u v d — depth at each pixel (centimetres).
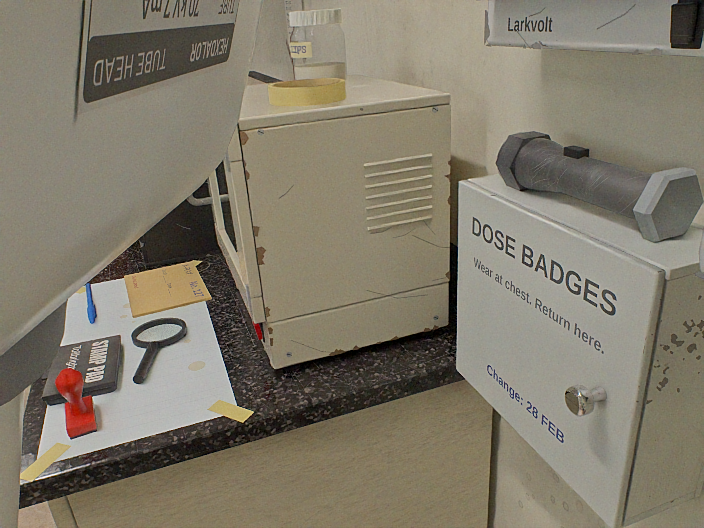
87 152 8.4
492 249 52.2
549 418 49.0
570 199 48.4
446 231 67.6
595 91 48.7
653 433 41.0
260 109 59.0
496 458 79.0
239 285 69.9
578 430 45.5
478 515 81.2
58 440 59.4
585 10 39.9
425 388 67.4
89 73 7.7
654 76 42.9
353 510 72.1
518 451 73.0
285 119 56.1
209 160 15.4
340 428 66.4
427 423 71.0
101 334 79.2
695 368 39.9
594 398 41.3
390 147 61.1
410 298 69.3
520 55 57.1
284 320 64.5
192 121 12.7
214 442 59.8
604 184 41.8
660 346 37.6
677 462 43.5
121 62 8.5
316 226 61.5
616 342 39.5
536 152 48.1
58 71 7.0
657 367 38.4
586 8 39.7
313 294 64.4
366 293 66.8
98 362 69.8
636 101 44.9
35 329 13.3
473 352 59.7
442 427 72.2
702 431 43.2
